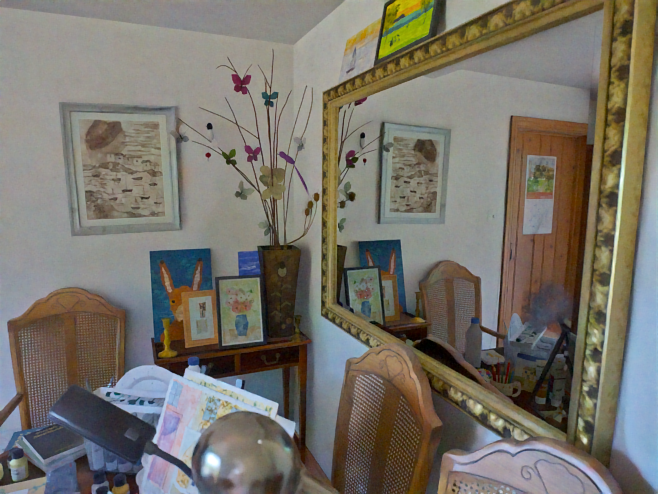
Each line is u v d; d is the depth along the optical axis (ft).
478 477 3.017
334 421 6.843
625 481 2.684
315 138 7.003
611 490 2.386
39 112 6.338
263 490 1.709
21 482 3.932
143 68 6.811
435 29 3.969
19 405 6.287
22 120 6.267
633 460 2.635
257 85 7.551
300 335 7.324
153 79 6.890
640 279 2.562
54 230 6.617
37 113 6.330
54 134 6.452
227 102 7.107
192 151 7.270
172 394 3.743
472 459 3.080
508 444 2.913
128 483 4.008
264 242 7.973
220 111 7.364
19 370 6.289
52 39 6.279
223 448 1.743
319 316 7.204
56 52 6.321
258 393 8.314
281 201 7.999
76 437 4.517
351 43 5.665
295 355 7.315
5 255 6.401
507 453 2.904
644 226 2.527
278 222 8.029
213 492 1.719
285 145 7.891
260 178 7.077
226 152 7.493
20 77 6.186
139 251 7.145
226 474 1.700
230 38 7.270
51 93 6.366
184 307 6.889
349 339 6.217
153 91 6.913
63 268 6.733
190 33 7.014
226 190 7.578
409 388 4.058
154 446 2.576
